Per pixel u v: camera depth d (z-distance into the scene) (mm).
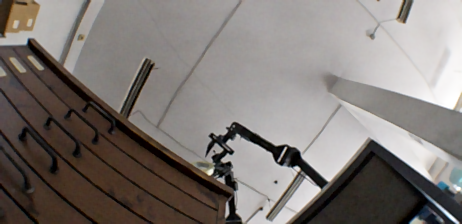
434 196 206
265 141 896
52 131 311
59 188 240
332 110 3299
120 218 284
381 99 1938
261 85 3198
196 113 3325
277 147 864
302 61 3091
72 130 358
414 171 268
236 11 2899
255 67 3124
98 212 262
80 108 430
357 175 446
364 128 3389
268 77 3164
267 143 872
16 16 1257
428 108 1281
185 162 533
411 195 476
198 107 3298
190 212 409
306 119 3343
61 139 317
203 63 3111
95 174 320
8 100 263
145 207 342
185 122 3368
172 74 3157
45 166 246
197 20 2935
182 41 3020
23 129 234
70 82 459
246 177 3646
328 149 3496
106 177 335
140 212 324
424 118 1281
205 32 2985
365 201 471
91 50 3031
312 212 447
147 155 479
